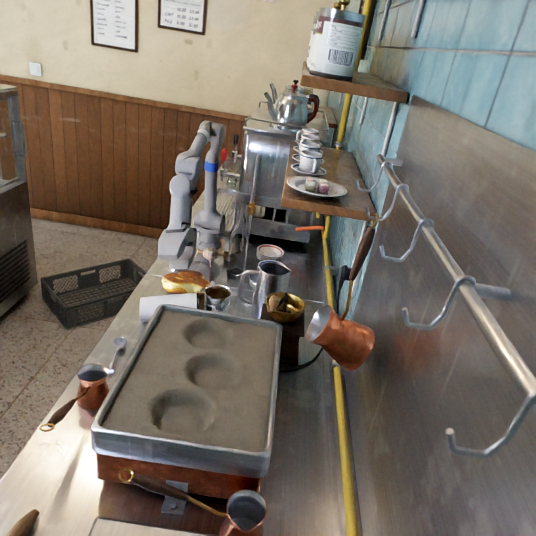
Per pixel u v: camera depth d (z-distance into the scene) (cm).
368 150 127.9
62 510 77.9
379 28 143.4
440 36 76.2
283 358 122.4
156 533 69.1
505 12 52.1
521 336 37.9
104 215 383.5
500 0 54.0
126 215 382.3
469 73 60.3
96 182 370.8
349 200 107.8
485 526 38.7
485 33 57.0
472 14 62.7
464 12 66.1
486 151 50.3
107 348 116.8
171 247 128.1
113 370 108.7
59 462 85.9
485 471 40.1
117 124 348.8
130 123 347.9
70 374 230.6
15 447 188.8
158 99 338.7
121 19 315.6
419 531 51.9
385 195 98.1
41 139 357.5
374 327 87.6
